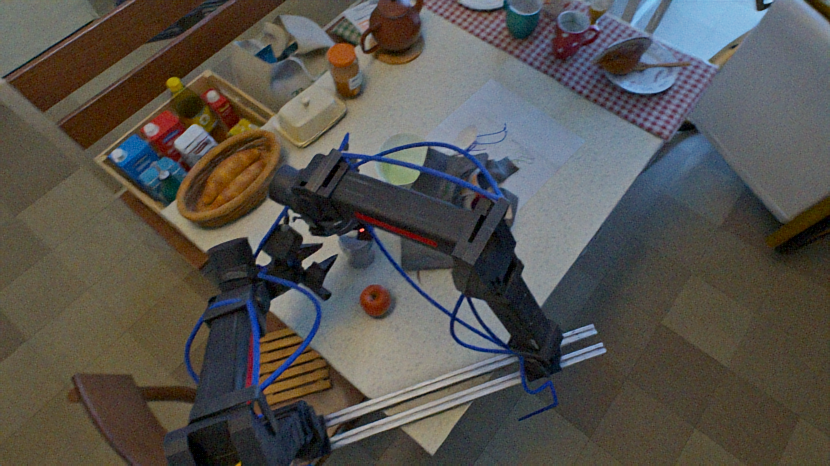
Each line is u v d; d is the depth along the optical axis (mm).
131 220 1933
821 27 1276
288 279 782
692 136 2077
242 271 705
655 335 1708
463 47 1289
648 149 1139
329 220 706
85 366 1686
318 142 1160
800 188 1494
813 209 1418
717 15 2389
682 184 1975
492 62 1264
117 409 876
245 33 2377
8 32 2053
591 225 1055
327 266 841
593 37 1218
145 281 1820
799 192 1502
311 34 1463
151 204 1205
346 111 1200
